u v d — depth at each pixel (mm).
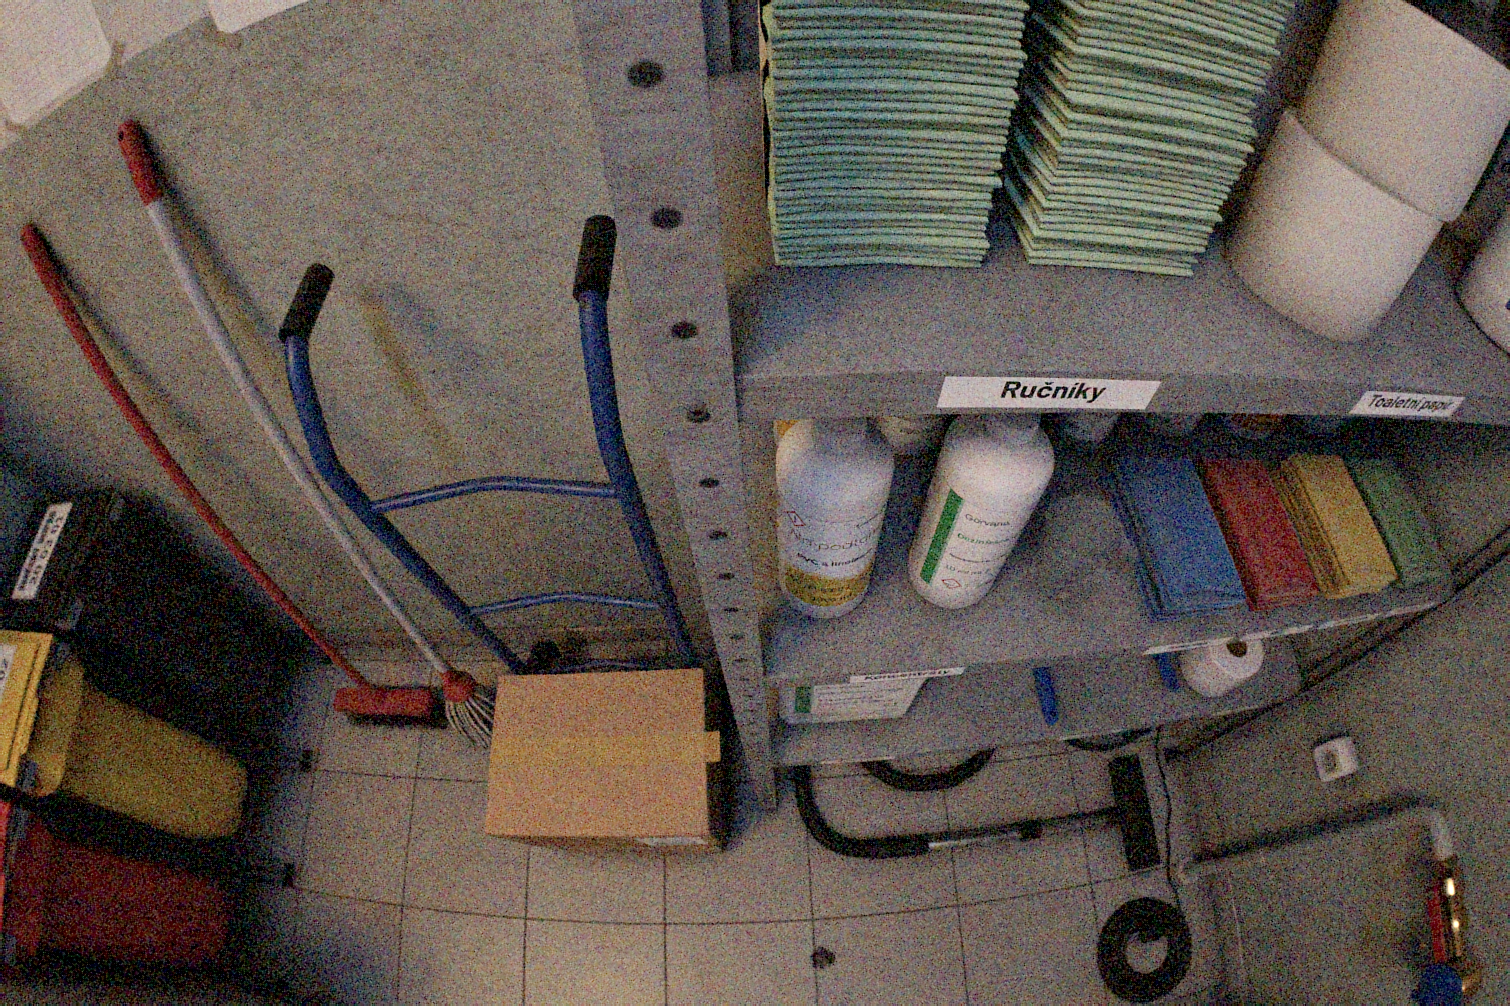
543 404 852
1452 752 601
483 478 671
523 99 502
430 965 1127
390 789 1335
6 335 565
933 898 1208
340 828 1278
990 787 1326
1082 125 245
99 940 632
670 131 175
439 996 1092
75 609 732
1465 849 539
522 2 425
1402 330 300
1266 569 601
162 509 984
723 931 1186
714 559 395
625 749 991
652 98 166
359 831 1278
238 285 619
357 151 516
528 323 732
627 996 1113
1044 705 888
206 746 1039
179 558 1142
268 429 712
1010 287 303
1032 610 621
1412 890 623
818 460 456
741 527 366
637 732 1006
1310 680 913
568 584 1293
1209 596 573
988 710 945
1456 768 588
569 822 930
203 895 925
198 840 1219
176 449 847
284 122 470
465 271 659
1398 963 605
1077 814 1281
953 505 498
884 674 599
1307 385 277
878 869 1246
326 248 603
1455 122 165
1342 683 853
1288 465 665
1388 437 744
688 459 312
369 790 1331
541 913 1201
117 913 694
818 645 609
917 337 282
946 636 610
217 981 1009
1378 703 766
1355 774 799
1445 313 316
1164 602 579
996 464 456
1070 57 225
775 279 307
